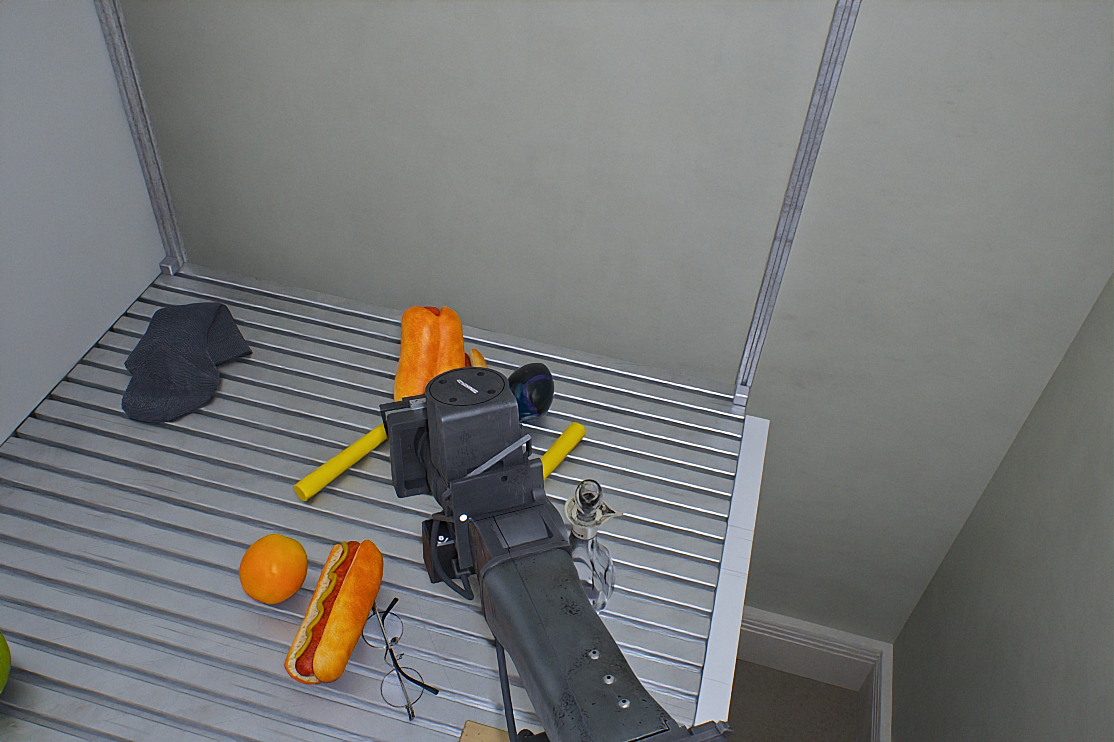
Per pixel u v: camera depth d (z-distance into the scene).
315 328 1.262
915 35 0.976
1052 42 0.946
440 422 0.653
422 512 1.060
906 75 1.006
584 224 1.245
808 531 1.530
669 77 1.078
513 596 0.575
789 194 1.011
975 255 1.124
